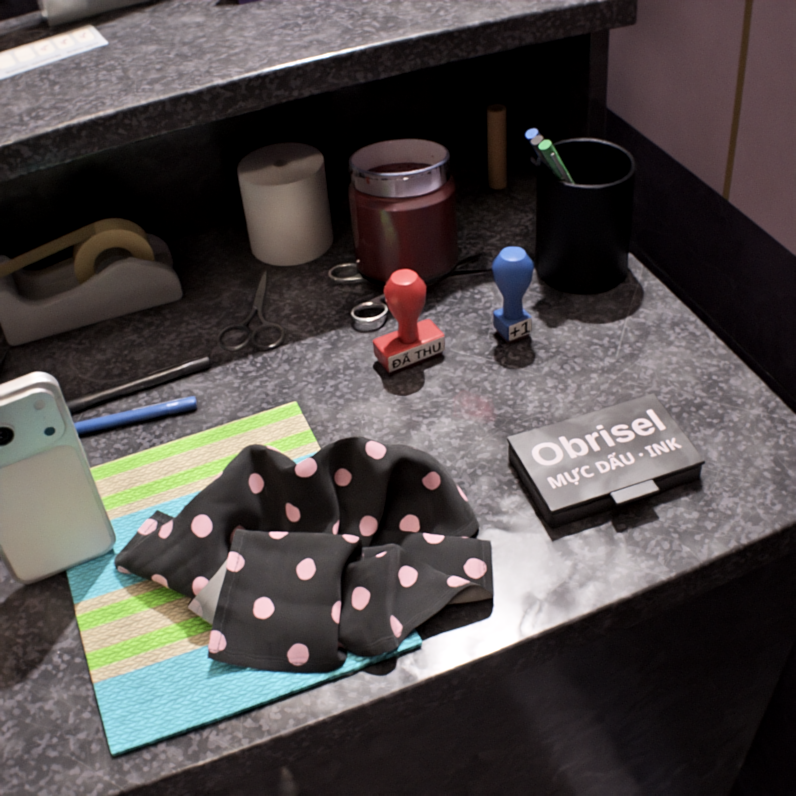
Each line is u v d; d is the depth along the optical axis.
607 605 0.586
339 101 0.890
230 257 0.879
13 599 0.618
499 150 0.903
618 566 0.605
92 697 0.562
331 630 0.559
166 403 0.731
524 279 0.724
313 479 0.596
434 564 0.612
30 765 0.529
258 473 0.617
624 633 0.635
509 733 0.661
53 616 0.606
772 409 0.693
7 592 0.622
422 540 0.619
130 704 0.553
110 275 0.799
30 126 0.665
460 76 0.920
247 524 0.613
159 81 0.698
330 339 0.785
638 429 0.664
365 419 0.717
